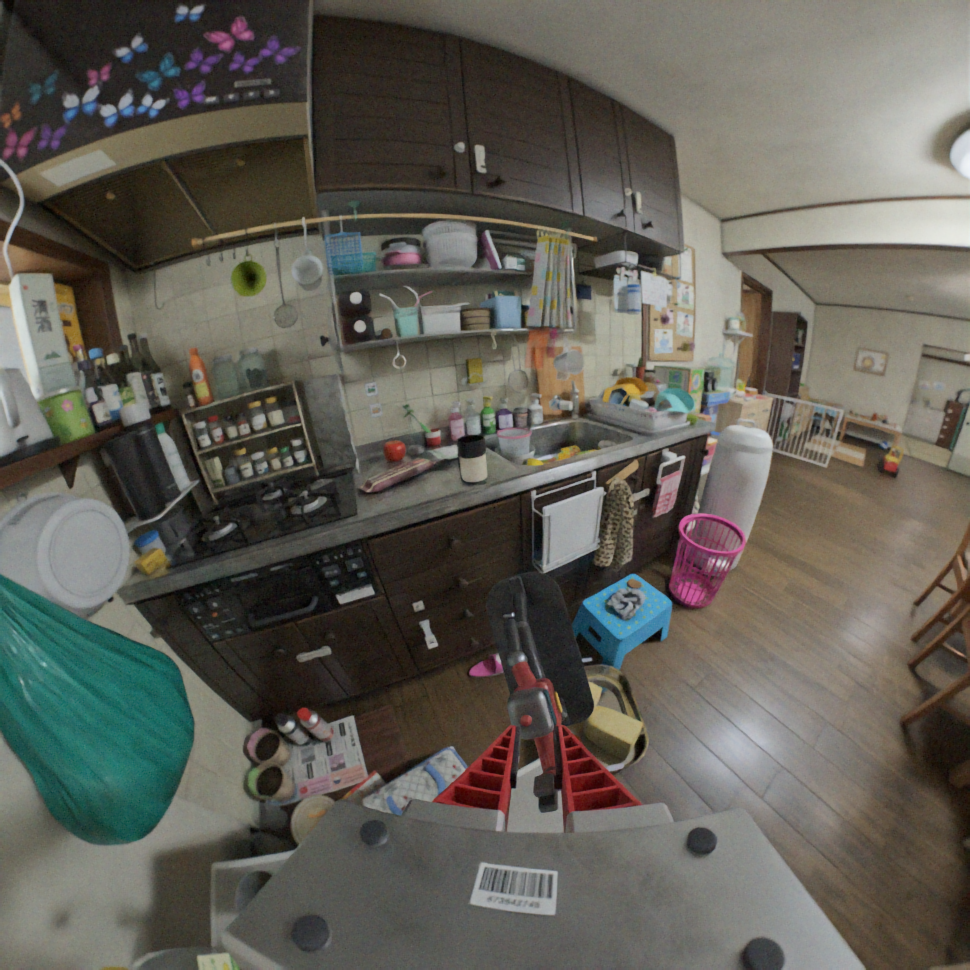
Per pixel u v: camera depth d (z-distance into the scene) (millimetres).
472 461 846
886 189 534
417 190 641
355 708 968
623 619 1043
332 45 316
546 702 129
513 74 532
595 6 281
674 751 713
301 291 875
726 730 720
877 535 1348
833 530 1536
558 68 550
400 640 939
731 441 1206
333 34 295
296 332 926
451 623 1013
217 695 682
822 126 429
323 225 719
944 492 1539
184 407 809
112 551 395
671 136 836
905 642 661
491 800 67
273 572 663
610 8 279
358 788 679
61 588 241
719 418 1997
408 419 1259
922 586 845
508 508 934
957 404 2283
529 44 449
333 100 413
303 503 751
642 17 287
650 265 1166
